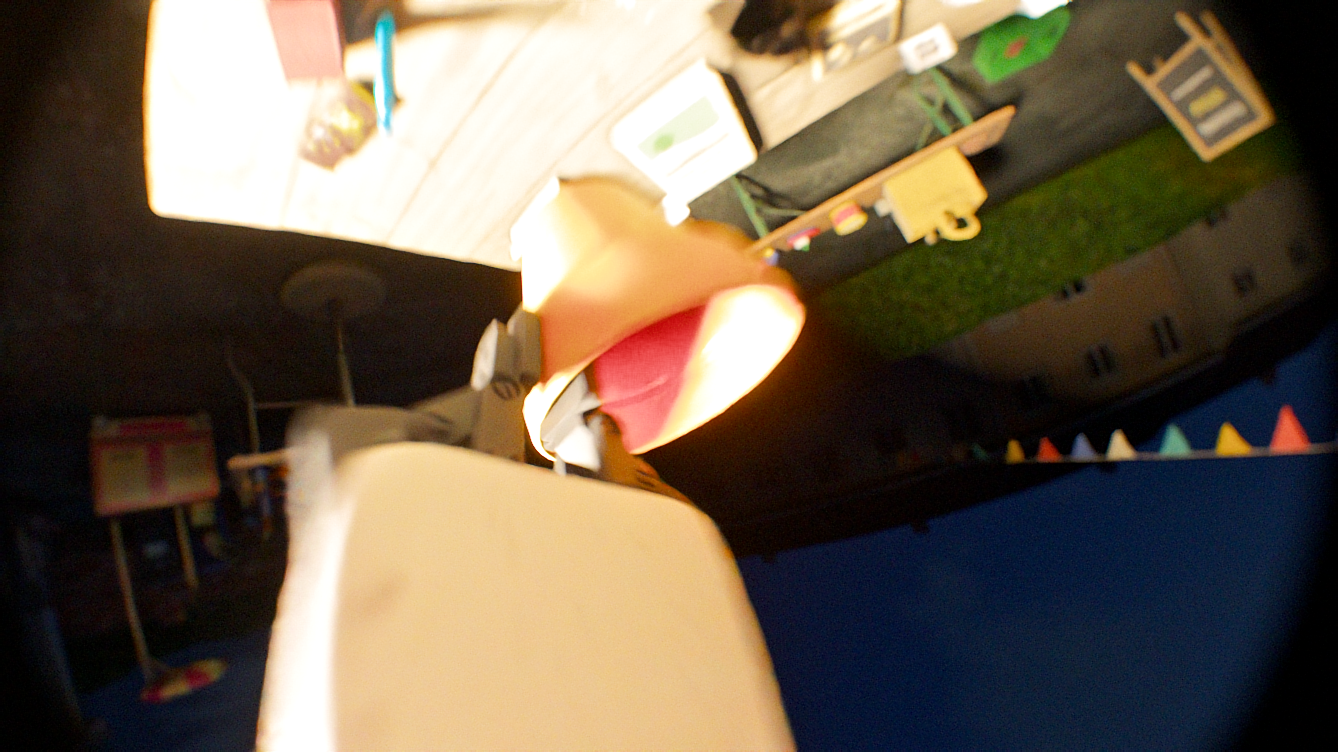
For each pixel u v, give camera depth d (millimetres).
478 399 91
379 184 377
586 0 271
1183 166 2366
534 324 121
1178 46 1045
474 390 93
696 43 356
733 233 2510
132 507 1119
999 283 4098
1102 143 2666
